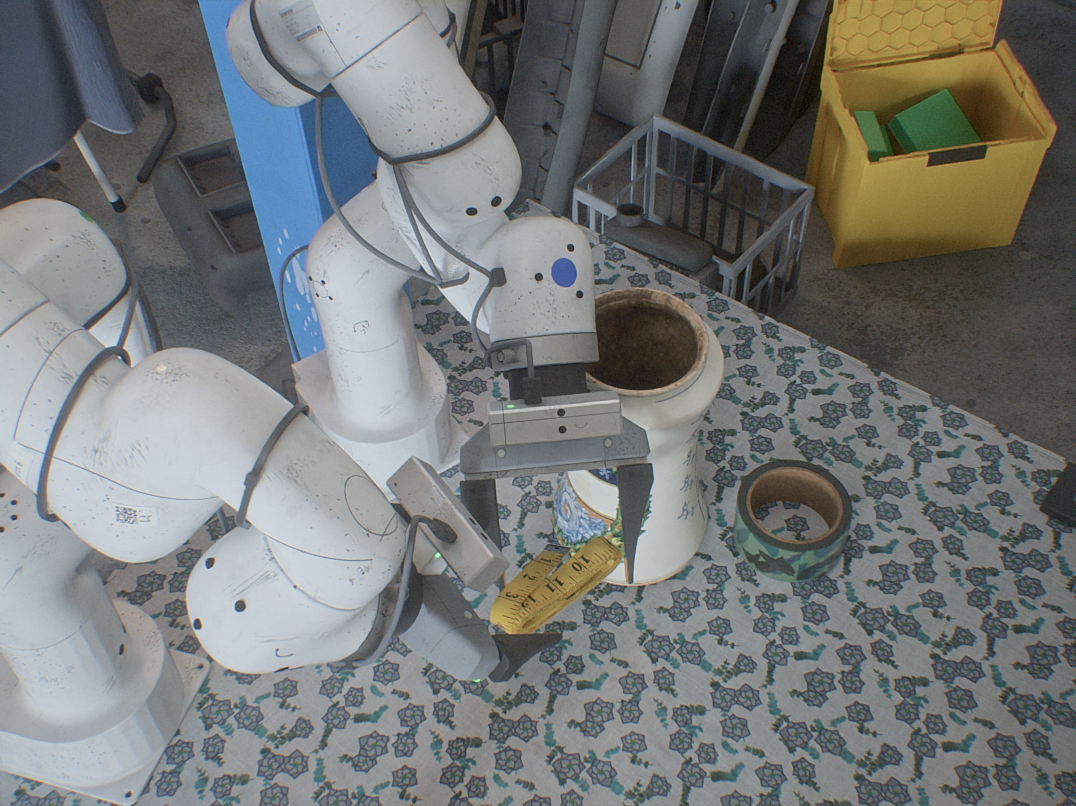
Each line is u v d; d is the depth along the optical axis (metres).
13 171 2.489
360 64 0.886
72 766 1.069
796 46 2.887
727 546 1.223
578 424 0.904
